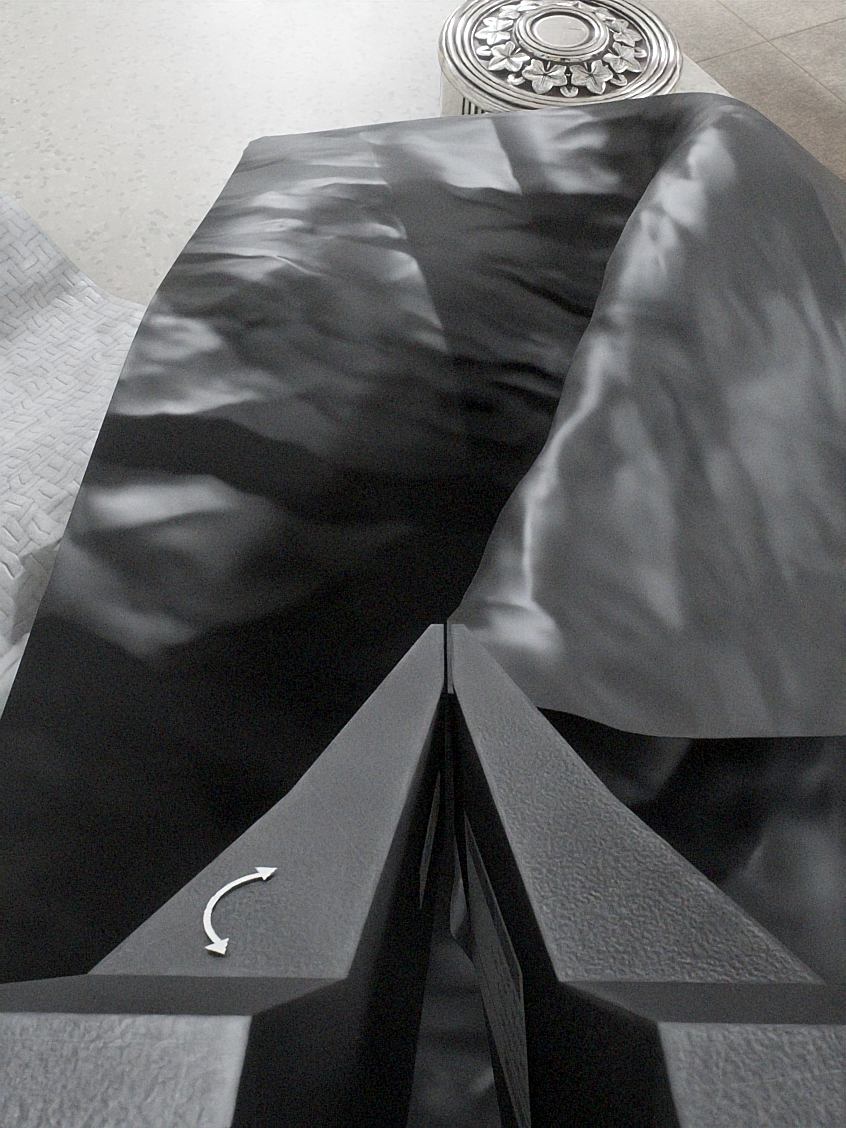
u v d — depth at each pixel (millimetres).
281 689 171
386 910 74
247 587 172
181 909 68
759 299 161
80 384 226
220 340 190
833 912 132
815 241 173
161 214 287
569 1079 60
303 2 363
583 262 232
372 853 74
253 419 183
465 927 107
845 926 131
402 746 89
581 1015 56
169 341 189
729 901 68
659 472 135
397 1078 80
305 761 170
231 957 64
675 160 192
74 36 346
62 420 212
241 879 71
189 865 158
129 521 172
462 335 208
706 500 135
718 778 139
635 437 138
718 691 112
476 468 196
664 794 133
